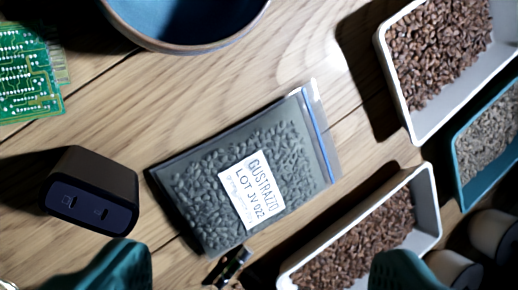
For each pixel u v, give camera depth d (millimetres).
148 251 92
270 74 274
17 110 199
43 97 204
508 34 357
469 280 407
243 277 329
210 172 255
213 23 220
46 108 207
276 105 285
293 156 276
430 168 345
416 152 378
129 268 78
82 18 206
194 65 247
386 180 370
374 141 344
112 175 214
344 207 355
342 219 344
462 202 396
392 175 372
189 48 174
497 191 498
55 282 62
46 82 202
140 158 252
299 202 299
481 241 446
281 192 279
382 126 343
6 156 211
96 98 226
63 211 179
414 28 306
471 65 360
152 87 240
